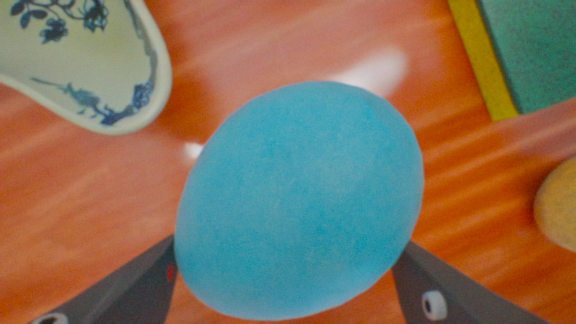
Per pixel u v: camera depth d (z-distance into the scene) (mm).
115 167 210
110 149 210
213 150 97
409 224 95
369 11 212
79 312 81
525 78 182
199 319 211
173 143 211
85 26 194
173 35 210
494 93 199
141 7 150
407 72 213
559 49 182
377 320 213
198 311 211
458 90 214
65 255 210
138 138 210
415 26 213
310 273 87
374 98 97
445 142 213
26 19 196
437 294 91
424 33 213
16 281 209
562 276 215
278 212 84
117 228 210
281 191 83
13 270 209
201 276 99
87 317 80
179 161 211
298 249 84
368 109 92
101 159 210
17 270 209
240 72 211
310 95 93
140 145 210
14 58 181
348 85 100
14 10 196
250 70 211
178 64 211
